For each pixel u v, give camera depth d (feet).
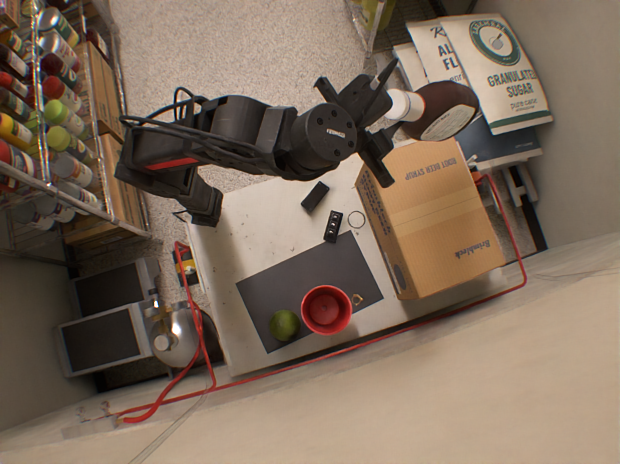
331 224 3.280
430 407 1.291
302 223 3.376
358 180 3.231
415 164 2.822
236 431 1.733
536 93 4.988
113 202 5.378
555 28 4.556
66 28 4.770
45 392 4.529
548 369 1.203
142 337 5.036
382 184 1.743
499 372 1.380
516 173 6.579
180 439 1.830
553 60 4.826
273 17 7.309
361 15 6.506
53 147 4.136
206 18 7.299
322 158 1.366
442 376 1.605
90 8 6.431
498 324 2.195
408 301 3.278
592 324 1.458
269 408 2.014
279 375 2.995
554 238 6.044
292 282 3.284
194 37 7.223
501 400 1.117
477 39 4.988
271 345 3.198
